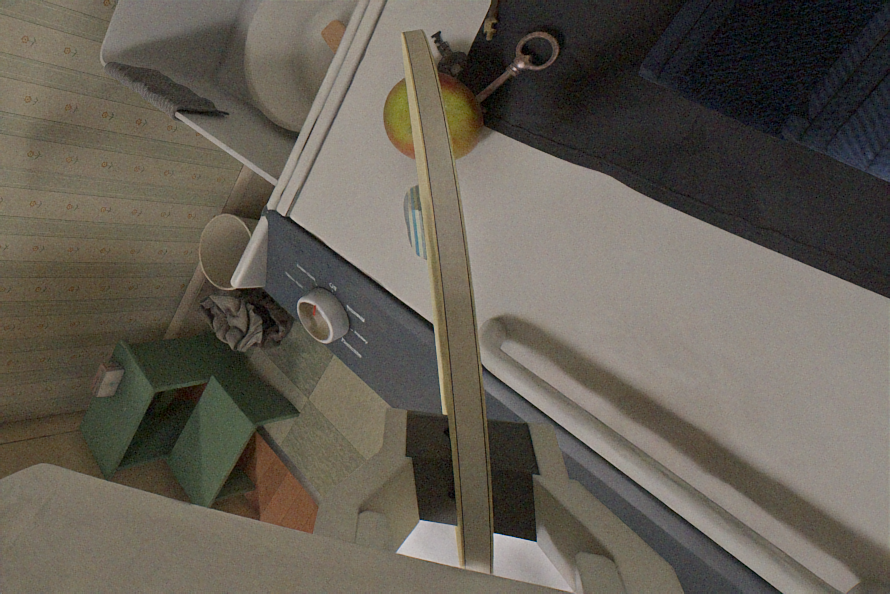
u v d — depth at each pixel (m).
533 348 0.343
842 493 0.222
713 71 0.224
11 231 1.281
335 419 1.380
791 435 0.240
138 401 1.376
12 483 0.113
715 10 0.227
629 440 0.291
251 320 1.528
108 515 0.101
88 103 1.258
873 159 0.181
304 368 1.492
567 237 0.341
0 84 1.132
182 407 1.759
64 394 1.599
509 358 0.328
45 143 1.239
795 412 0.241
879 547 0.210
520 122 0.380
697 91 0.231
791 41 0.204
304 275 0.530
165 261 1.596
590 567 0.076
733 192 0.277
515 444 0.103
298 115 0.971
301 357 1.508
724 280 0.273
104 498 0.105
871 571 0.210
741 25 0.219
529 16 0.387
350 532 0.093
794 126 0.201
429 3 0.458
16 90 1.155
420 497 0.108
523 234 0.364
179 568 0.087
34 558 0.094
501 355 0.330
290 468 1.449
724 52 0.222
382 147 0.470
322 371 1.444
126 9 1.101
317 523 0.096
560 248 0.343
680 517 0.267
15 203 1.258
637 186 0.314
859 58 0.187
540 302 0.346
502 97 0.393
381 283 0.445
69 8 1.147
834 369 0.233
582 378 0.317
